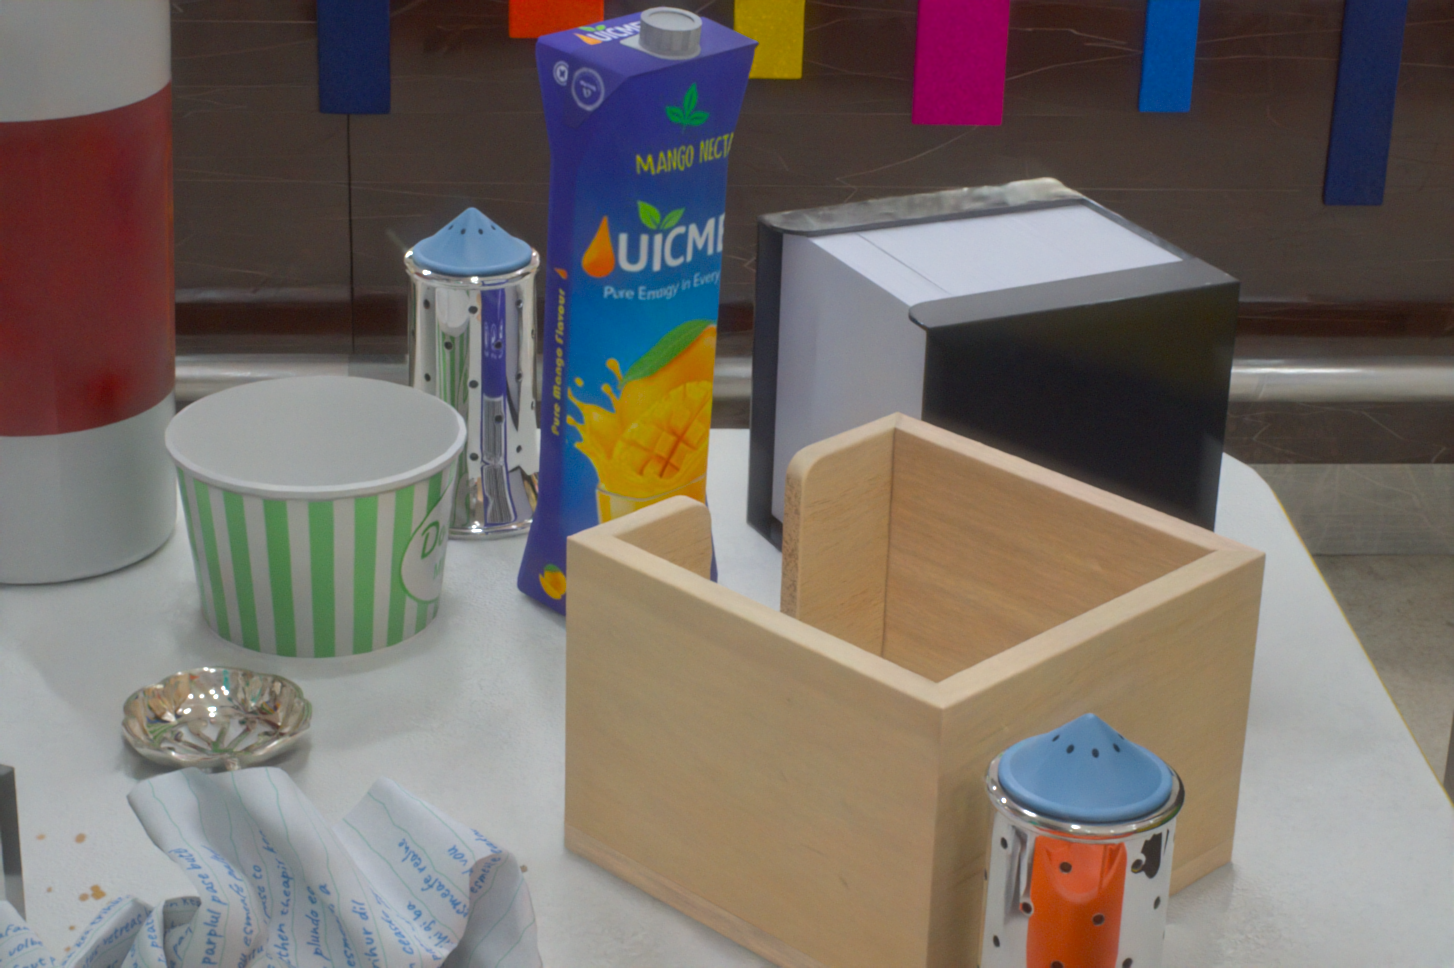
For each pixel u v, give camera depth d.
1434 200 2.485
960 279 0.796
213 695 0.757
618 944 0.666
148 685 0.748
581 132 0.745
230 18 2.353
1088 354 0.782
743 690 0.642
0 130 0.761
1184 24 2.402
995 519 0.718
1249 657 0.682
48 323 0.786
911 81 2.412
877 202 0.846
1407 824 0.724
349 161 2.408
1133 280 0.793
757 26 2.378
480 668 0.784
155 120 0.790
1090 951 0.578
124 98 0.775
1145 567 0.689
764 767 0.644
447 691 0.772
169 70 0.798
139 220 0.793
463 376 0.843
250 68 2.370
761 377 0.853
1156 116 2.438
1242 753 0.693
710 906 0.670
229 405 0.814
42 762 0.733
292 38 2.363
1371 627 2.496
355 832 0.620
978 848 0.626
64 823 0.706
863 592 0.745
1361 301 2.518
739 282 2.472
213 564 0.780
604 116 0.738
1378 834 0.720
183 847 0.590
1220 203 2.473
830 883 0.639
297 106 2.386
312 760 0.737
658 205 0.752
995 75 2.408
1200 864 0.695
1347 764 0.751
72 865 0.689
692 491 0.803
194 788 0.606
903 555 0.743
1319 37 2.420
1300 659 0.803
